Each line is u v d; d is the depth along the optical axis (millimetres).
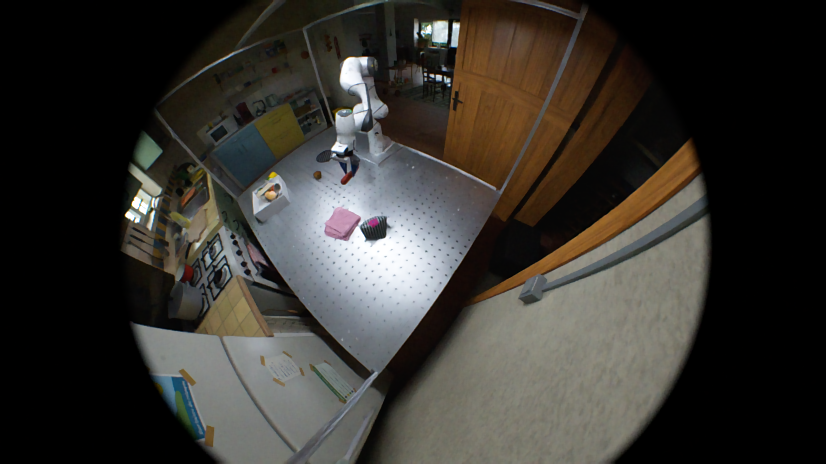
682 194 80
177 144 1071
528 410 174
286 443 205
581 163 870
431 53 5486
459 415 311
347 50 1763
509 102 985
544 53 561
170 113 744
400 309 763
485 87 1015
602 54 326
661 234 107
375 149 1219
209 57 737
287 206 1051
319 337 867
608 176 993
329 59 2036
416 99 3578
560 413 125
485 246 1731
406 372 1217
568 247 368
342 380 643
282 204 1018
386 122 2952
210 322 533
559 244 1739
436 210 1013
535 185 1536
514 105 974
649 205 139
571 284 293
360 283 817
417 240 923
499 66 825
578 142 786
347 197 1068
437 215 996
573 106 663
